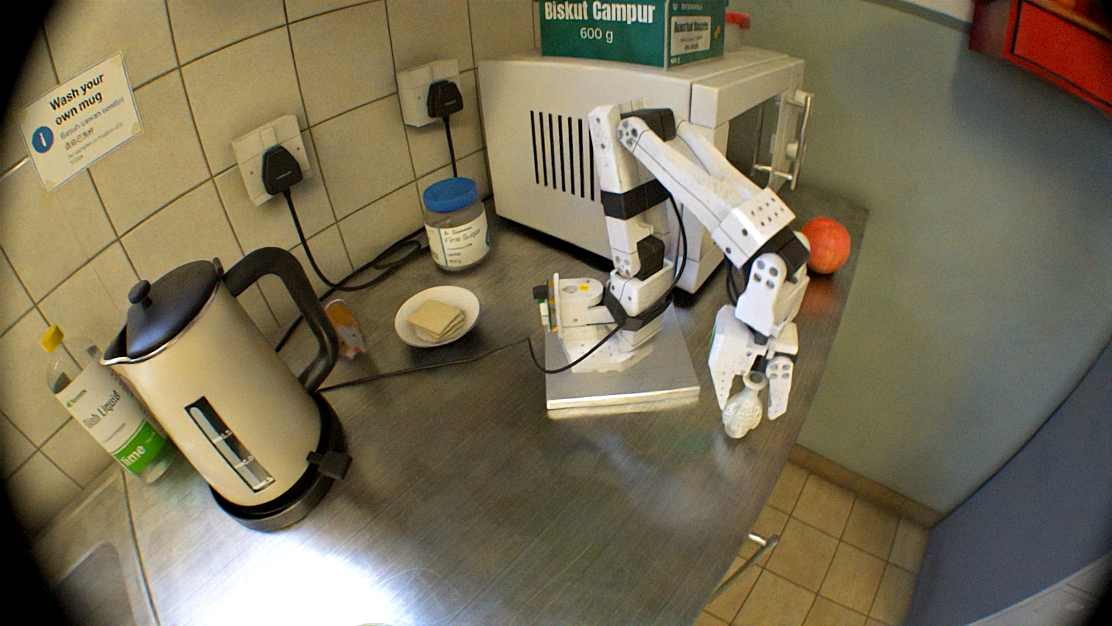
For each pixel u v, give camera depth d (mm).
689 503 346
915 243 722
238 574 264
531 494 360
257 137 388
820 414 1124
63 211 223
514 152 603
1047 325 540
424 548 316
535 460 387
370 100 532
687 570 298
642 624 266
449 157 695
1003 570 494
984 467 777
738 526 324
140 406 306
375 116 551
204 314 237
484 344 504
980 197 570
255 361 290
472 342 507
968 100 500
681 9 399
